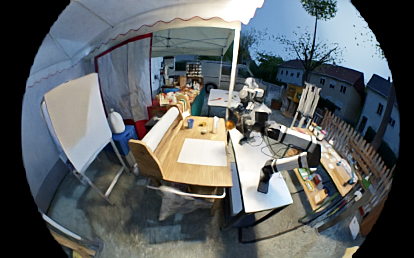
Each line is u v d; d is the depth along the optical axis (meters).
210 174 0.614
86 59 0.850
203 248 0.648
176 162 0.668
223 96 2.550
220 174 0.618
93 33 0.383
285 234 0.672
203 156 0.738
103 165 1.265
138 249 0.471
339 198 0.748
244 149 0.849
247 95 0.592
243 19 0.566
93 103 0.619
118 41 0.860
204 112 3.484
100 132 0.754
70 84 0.297
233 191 0.980
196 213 1.004
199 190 0.939
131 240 0.531
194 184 0.552
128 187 1.105
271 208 0.431
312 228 0.587
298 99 3.394
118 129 1.159
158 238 0.664
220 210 1.055
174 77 6.522
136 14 0.465
